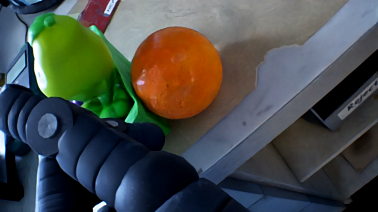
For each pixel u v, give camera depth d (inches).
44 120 3.58
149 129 5.51
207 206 2.81
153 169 3.06
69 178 3.84
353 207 32.88
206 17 10.66
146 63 8.09
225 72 9.55
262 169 16.79
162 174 3.02
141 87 8.30
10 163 14.87
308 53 8.22
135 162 3.19
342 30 7.83
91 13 15.01
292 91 8.20
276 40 8.83
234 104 9.02
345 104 18.13
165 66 7.89
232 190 13.36
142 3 12.94
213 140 9.18
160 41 8.13
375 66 19.57
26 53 15.87
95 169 3.24
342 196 29.73
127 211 2.99
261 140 9.01
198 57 8.02
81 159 3.31
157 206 2.92
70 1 17.00
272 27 9.04
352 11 7.80
